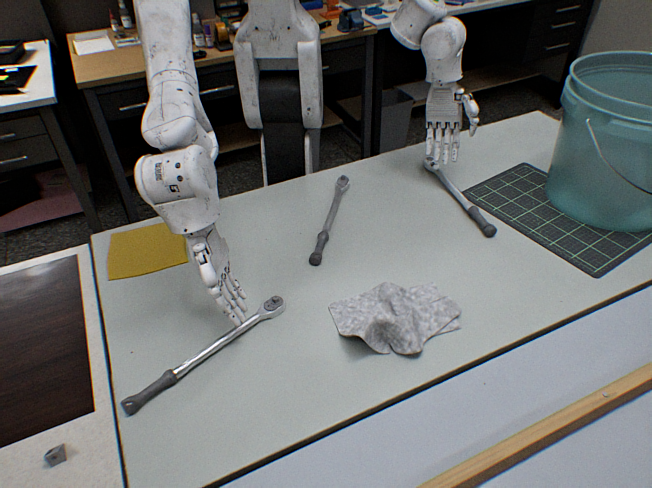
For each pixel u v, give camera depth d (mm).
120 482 686
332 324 866
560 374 775
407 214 1108
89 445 729
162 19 819
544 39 2803
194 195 696
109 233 1086
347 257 1002
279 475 666
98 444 730
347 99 3034
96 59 2005
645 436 694
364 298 905
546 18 2719
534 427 666
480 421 718
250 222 1102
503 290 918
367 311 882
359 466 672
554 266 963
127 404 731
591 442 689
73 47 2108
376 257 999
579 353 804
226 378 787
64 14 2231
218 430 719
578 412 682
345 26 2198
